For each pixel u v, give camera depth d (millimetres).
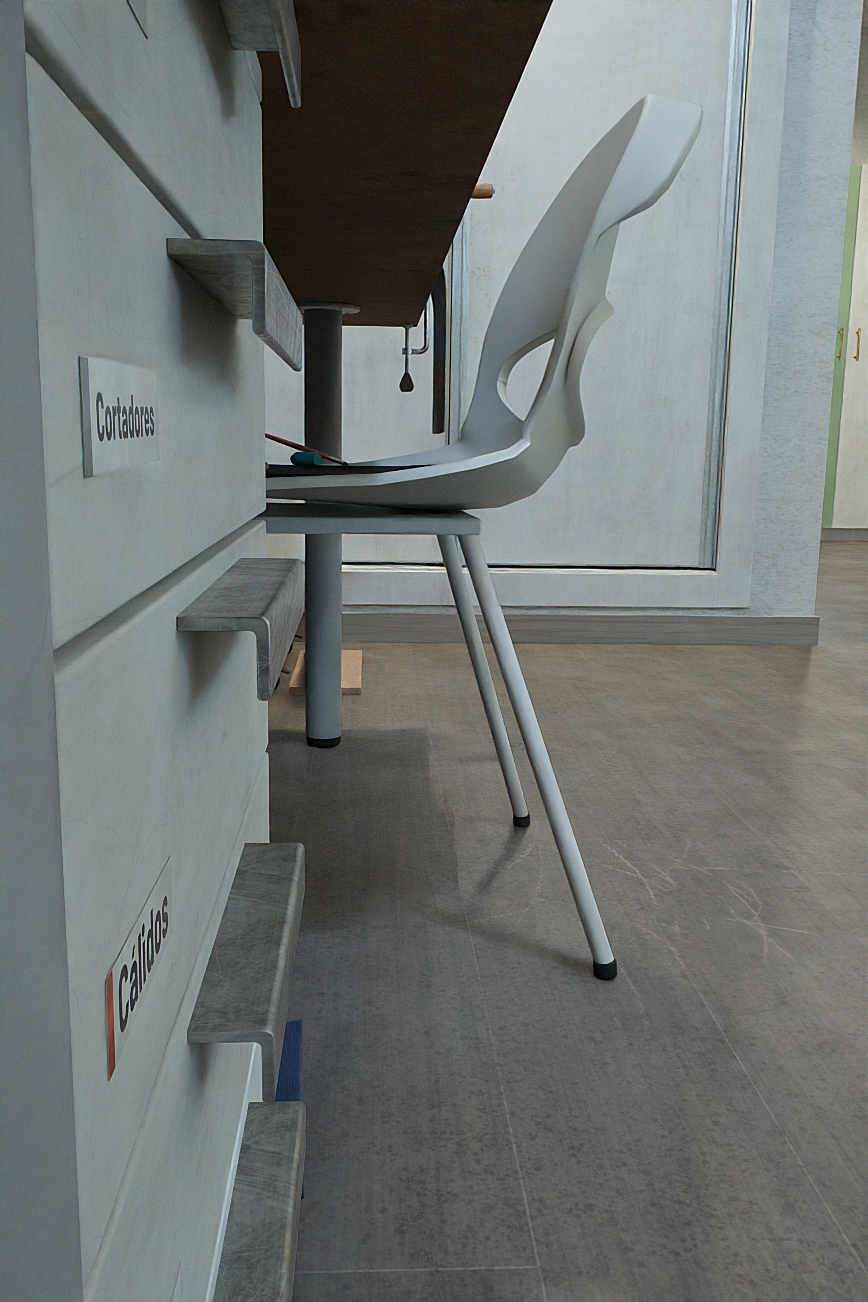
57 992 157
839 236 2723
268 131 763
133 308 251
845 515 6140
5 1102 145
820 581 4296
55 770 157
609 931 1173
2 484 136
